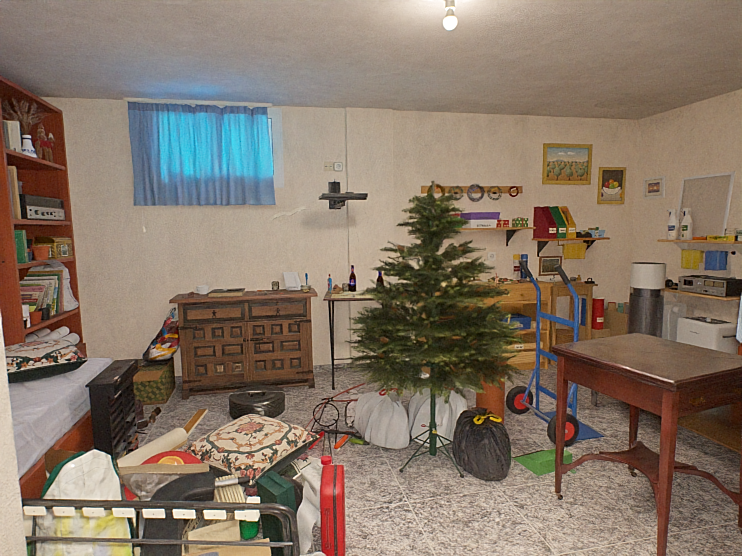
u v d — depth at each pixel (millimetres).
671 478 1616
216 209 3725
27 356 2296
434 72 2995
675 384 1543
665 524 1632
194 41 2442
